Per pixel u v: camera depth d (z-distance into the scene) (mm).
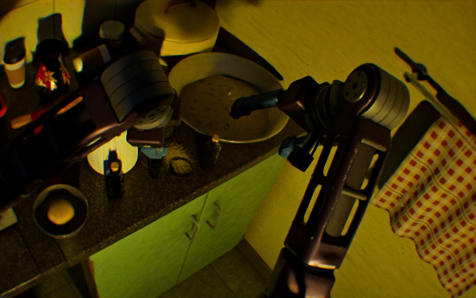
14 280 607
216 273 1595
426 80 756
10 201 416
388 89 397
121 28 1021
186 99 991
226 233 1349
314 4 903
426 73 745
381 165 428
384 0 752
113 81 381
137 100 377
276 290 427
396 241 994
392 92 400
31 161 411
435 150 734
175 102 513
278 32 1034
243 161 931
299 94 492
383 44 805
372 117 413
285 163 1235
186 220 976
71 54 1018
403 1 717
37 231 687
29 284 627
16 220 658
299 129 1049
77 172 797
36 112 769
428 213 796
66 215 676
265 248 1531
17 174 405
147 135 493
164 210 803
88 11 986
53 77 837
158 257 1050
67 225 684
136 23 1020
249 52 1155
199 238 1174
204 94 1007
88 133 407
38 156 410
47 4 865
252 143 974
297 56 1019
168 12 1025
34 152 409
